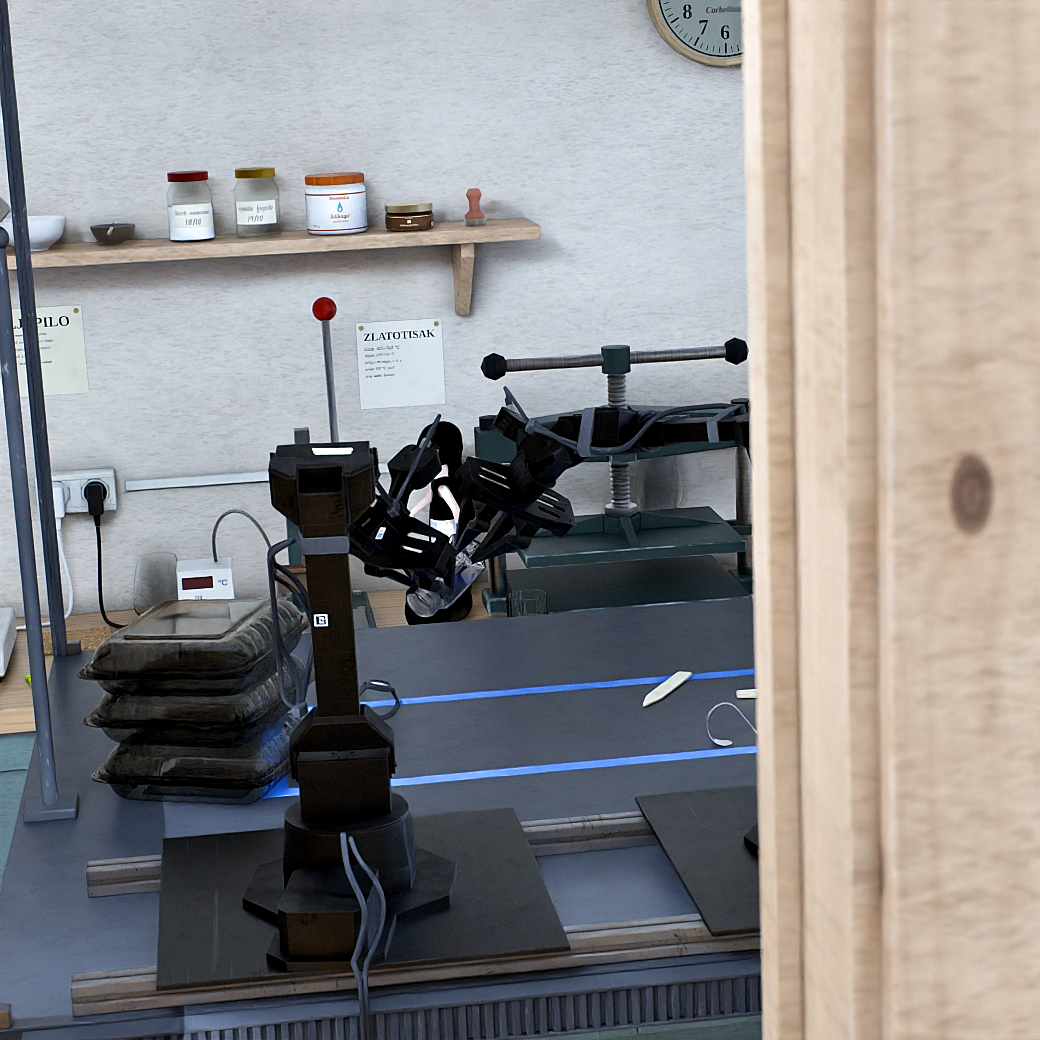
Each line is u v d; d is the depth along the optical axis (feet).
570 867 7.692
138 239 12.324
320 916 6.640
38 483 10.414
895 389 2.774
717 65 12.558
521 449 8.069
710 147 12.654
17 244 10.165
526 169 12.541
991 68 2.702
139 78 12.151
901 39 2.680
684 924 6.920
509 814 7.887
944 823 2.912
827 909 3.104
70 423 12.508
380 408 12.726
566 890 7.491
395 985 6.813
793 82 2.962
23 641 12.183
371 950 6.626
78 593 12.724
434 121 12.415
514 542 8.218
